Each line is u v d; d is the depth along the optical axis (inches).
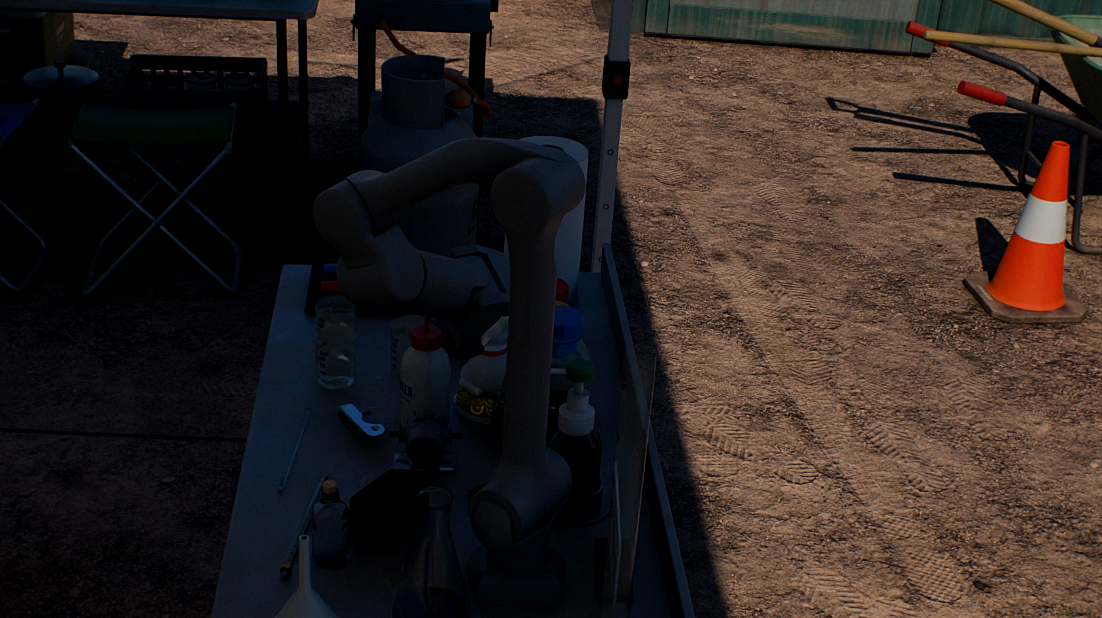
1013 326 155.66
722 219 174.61
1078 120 165.14
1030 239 155.65
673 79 216.67
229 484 122.20
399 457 72.23
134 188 171.60
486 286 65.90
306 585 59.27
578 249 85.77
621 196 178.57
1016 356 150.00
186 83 202.41
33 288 149.18
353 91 203.77
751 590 114.50
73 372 135.80
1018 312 156.62
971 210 181.66
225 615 61.46
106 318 144.84
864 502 125.80
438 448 70.60
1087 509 127.05
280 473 70.54
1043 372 147.47
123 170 175.82
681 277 160.66
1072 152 201.19
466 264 65.69
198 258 147.45
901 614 113.09
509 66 216.93
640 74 217.66
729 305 155.65
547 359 59.54
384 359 80.43
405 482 67.04
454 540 66.88
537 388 59.85
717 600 113.18
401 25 151.89
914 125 206.38
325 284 84.93
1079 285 165.28
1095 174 194.70
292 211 166.90
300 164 180.76
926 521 123.98
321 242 162.45
